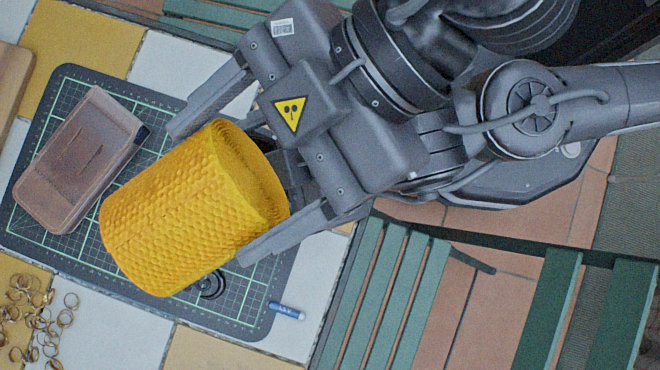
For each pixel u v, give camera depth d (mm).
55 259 649
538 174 1168
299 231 330
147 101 679
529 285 1397
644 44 805
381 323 927
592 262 706
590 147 1183
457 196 1180
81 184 622
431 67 274
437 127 377
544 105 368
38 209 616
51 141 626
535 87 378
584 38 947
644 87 395
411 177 310
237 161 369
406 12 254
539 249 794
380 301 931
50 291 630
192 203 348
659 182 1446
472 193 1159
